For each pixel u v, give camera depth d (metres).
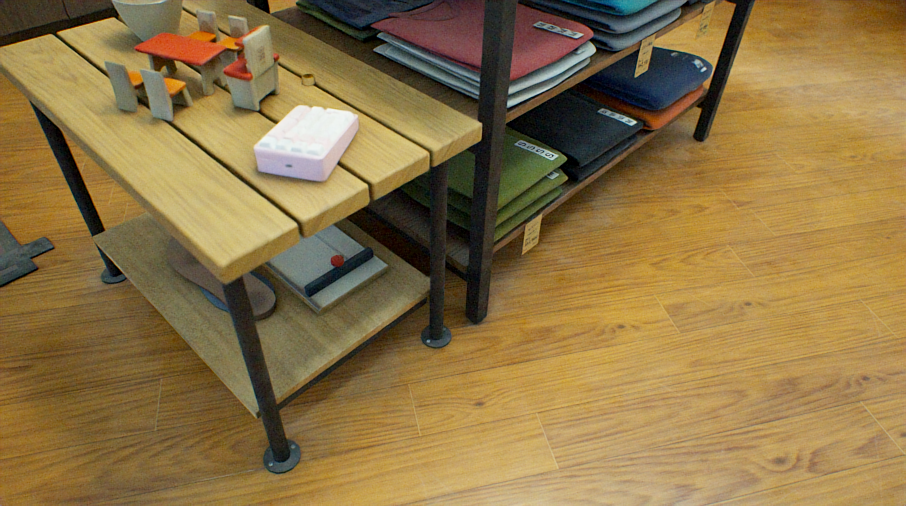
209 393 1.027
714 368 1.101
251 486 0.912
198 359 1.077
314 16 1.180
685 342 1.143
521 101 0.958
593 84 1.471
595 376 1.080
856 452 0.987
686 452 0.977
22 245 1.274
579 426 1.005
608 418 1.018
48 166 1.478
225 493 0.903
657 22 1.172
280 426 0.887
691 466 0.960
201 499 0.895
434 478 0.931
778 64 2.030
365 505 0.897
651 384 1.071
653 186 1.502
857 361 1.124
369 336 0.995
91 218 1.118
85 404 1.004
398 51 1.062
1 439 0.953
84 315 1.142
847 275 1.292
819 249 1.351
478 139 0.839
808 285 1.266
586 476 0.941
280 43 0.988
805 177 1.553
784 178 1.547
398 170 0.746
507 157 1.153
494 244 1.131
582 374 1.082
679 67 1.462
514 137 1.223
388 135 0.799
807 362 1.119
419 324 1.153
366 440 0.973
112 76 0.795
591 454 0.969
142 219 1.172
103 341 1.099
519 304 1.199
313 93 0.873
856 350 1.143
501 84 0.844
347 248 1.114
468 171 1.119
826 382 1.087
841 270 1.303
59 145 1.018
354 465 0.942
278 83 0.858
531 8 1.115
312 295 1.023
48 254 1.257
